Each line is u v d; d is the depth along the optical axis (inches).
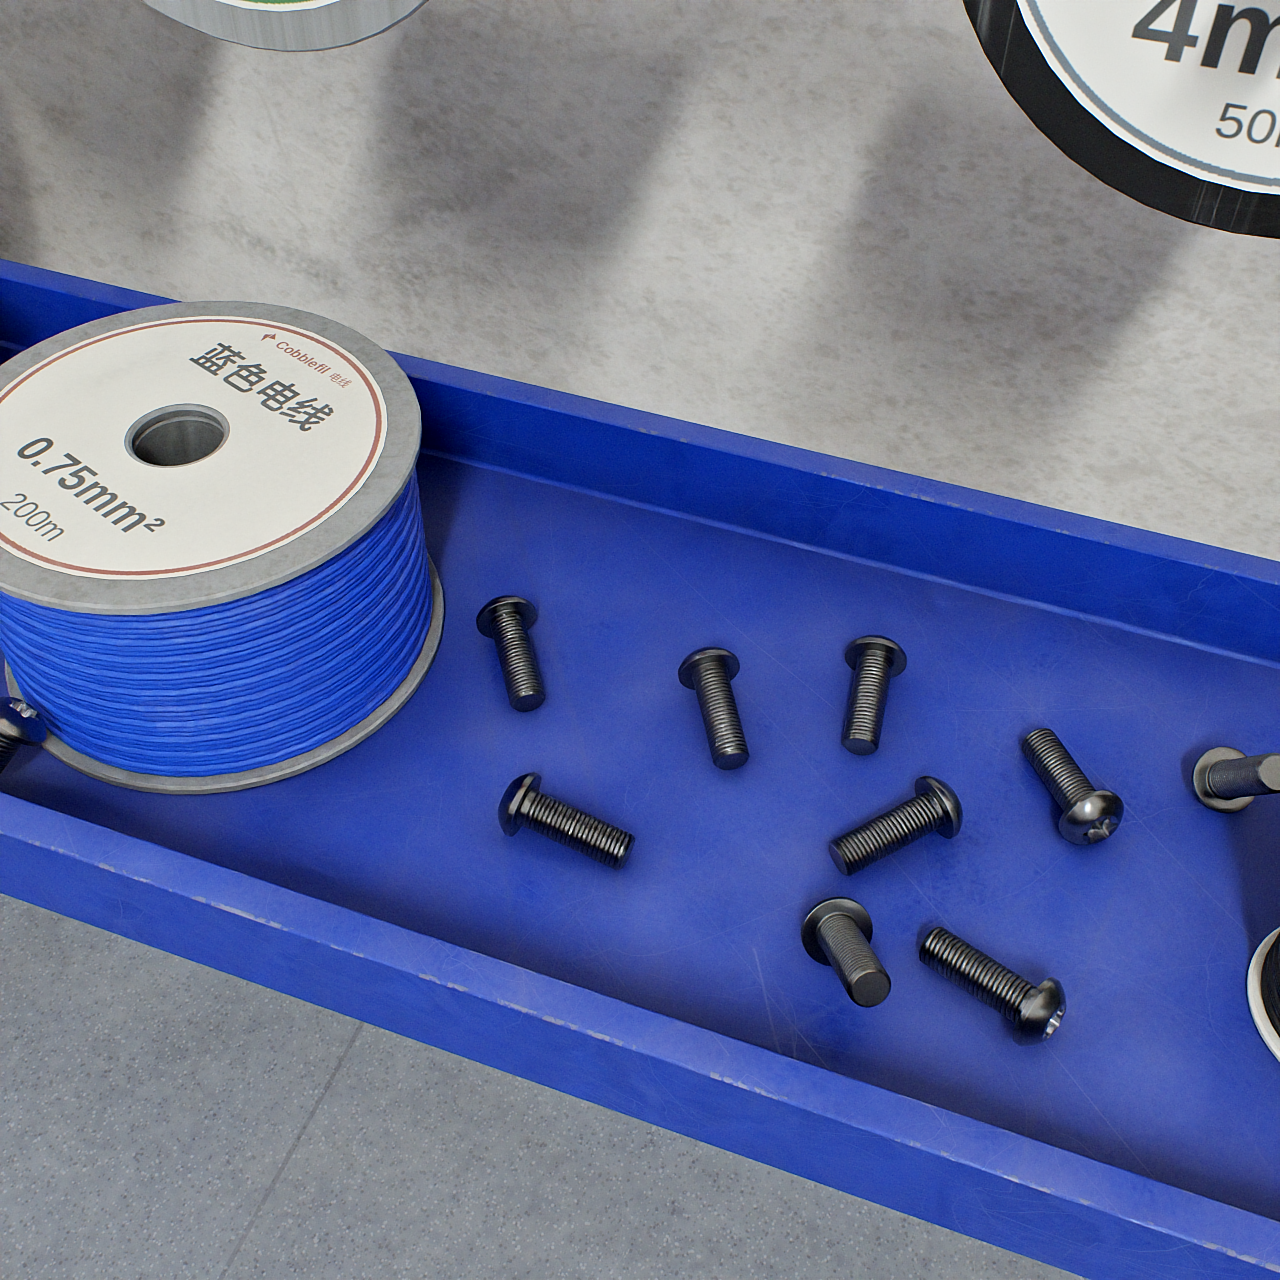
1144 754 18.78
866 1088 14.02
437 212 33.68
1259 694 19.52
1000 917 17.04
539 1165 28.38
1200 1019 16.16
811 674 19.65
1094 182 27.80
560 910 17.02
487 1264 27.06
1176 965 16.63
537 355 35.60
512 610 19.52
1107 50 11.59
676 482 21.45
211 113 33.98
